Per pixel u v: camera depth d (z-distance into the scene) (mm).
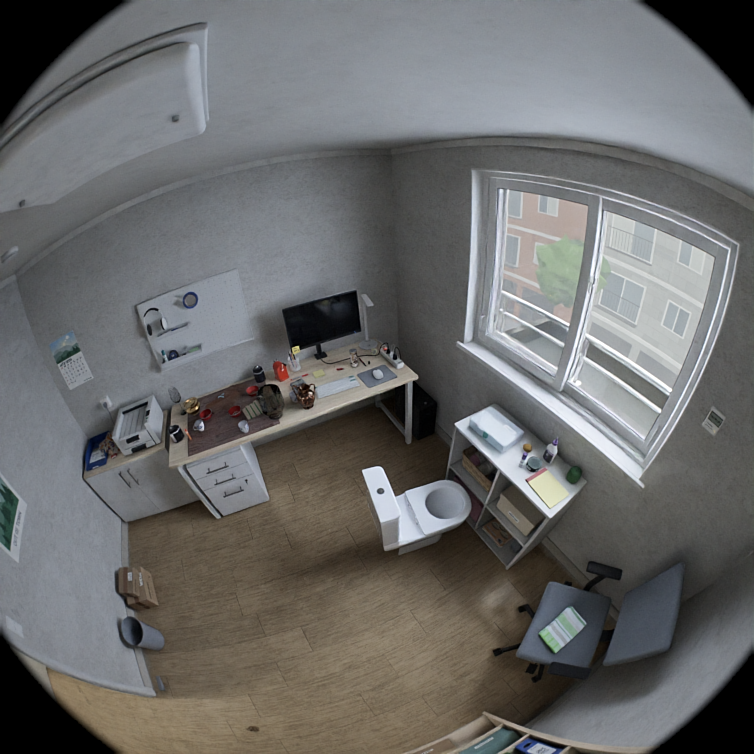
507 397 1773
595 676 732
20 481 652
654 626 498
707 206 409
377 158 1845
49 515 830
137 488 1712
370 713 899
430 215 1808
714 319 589
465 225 1578
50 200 265
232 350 2117
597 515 1278
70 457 1324
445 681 1061
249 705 844
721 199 336
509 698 875
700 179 373
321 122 823
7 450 601
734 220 323
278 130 827
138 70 99
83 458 1511
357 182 1895
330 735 743
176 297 1676
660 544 866
